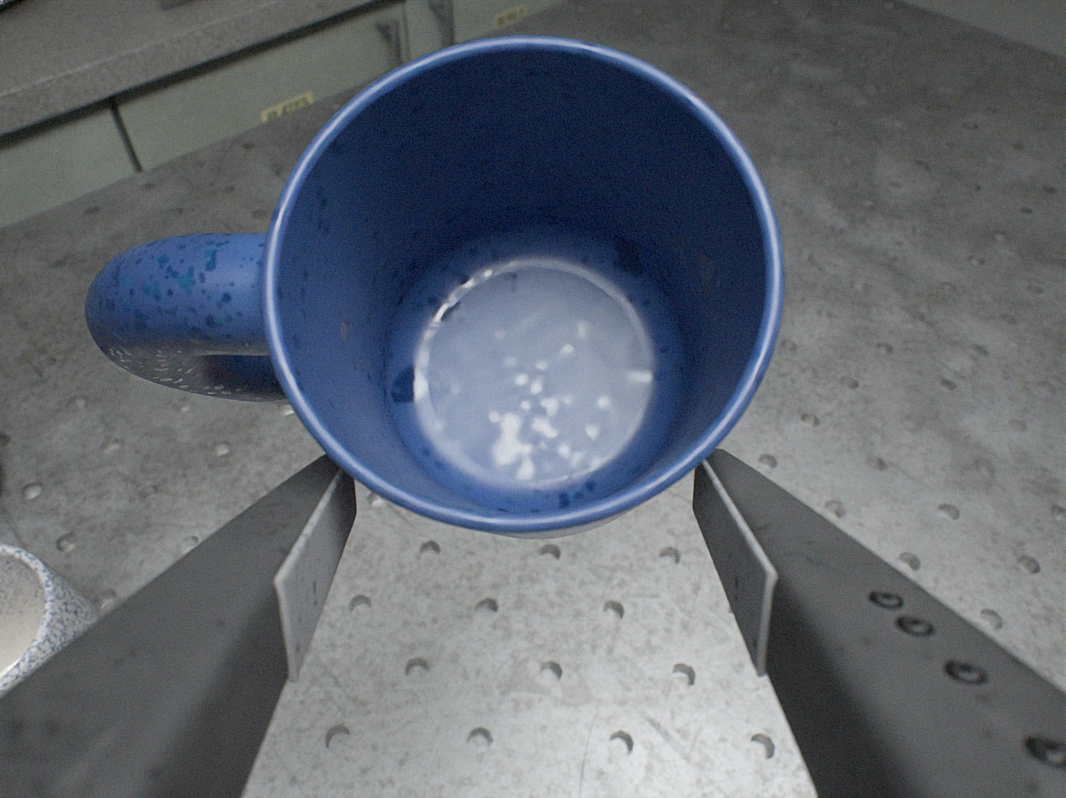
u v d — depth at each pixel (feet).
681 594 1.462
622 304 0.644
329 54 3.312
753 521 0.380
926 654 0.274
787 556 0.344
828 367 1.854
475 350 0.643
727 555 0.402
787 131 2.544
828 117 2.607
